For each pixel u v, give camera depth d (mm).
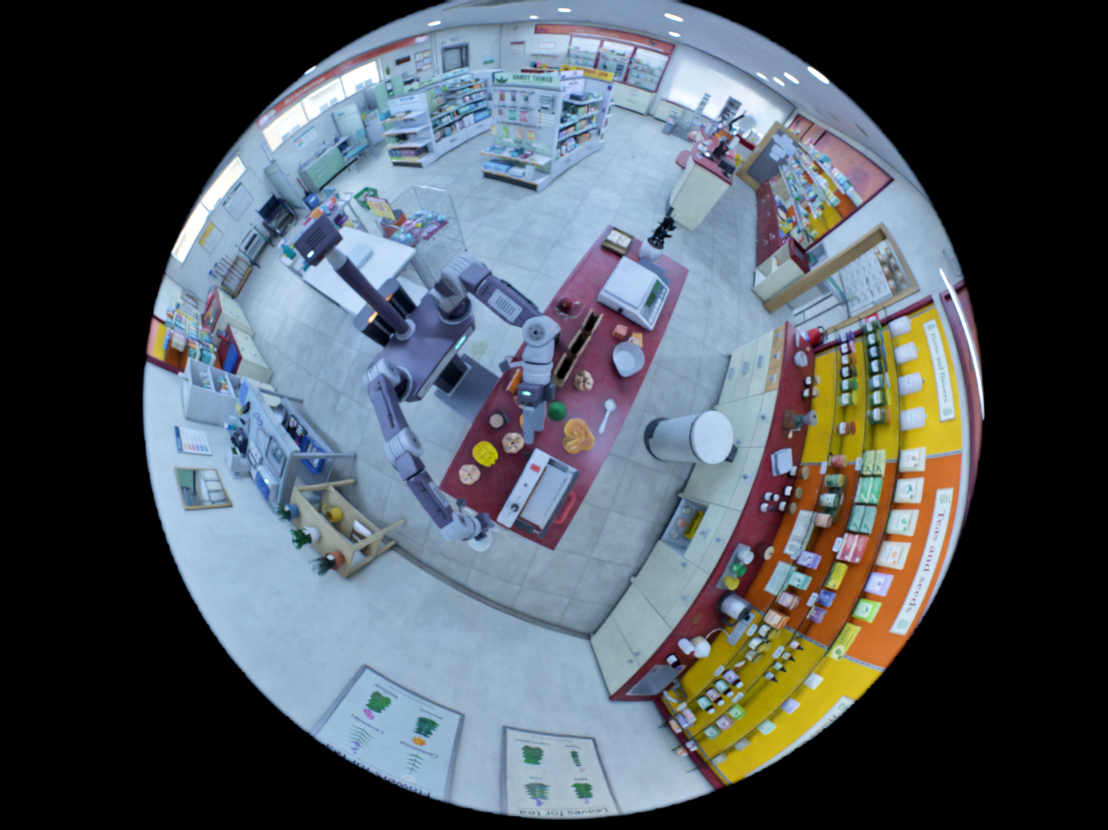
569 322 1245
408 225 1699
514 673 999
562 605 1822
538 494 1079
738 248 2777
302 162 1408
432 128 1954
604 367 1227
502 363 588
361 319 704
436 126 1995
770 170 2656
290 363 1829
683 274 1395
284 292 1920
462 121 2402
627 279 1220
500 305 532
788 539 1092
